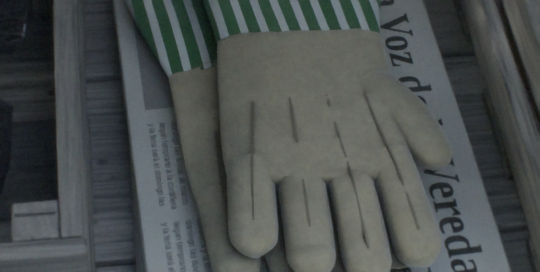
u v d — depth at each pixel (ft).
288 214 2.307
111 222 2.480
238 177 2.341
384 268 2.255
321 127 2.428
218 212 2.355
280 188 2.347
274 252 2.316
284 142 2.398
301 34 2.573
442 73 2.668
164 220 2.415
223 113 2.464
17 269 1.934
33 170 2.519
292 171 2.354
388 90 2.485
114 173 2.554
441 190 2.478
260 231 2.268
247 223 2.278
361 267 2.249
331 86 2.486
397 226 2.308
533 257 2.429
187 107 2.539
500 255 2.386
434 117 2.468
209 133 2.488
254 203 2.306
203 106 2.534
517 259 2.453
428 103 2.615
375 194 2.347
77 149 2.046
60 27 2.211
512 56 2.597
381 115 2.447
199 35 2.637
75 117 2.086
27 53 2.713
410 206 2.323
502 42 2.616
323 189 2.337
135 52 2.679
